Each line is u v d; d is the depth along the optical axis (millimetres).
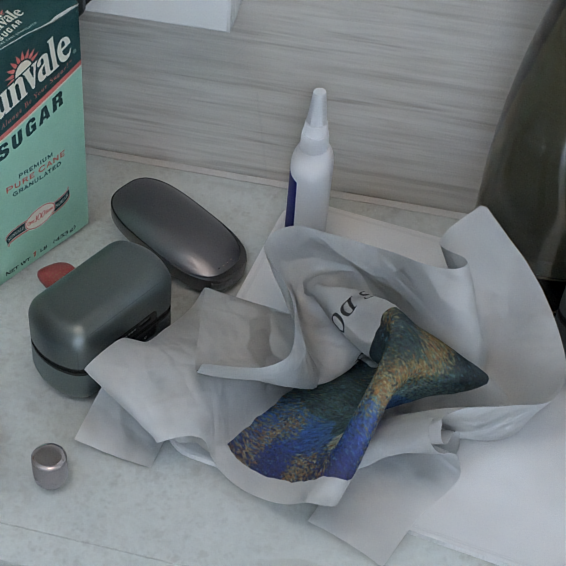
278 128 886
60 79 786
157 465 769
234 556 729
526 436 770
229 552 731
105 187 919
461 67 810
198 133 909
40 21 750
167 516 747
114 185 920
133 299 771
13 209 820
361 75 836
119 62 882
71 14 763
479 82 815
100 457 774
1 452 778
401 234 877
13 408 799
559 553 720
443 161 868
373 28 807
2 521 748
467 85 819
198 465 769
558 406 783
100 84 901
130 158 938
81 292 770
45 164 818
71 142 828
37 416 794
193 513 748
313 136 794
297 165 807
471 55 802
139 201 868
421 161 873
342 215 890
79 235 890
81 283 775
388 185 896
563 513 736
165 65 873
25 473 768
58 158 825
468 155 858
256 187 915
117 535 740
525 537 727
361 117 860
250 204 905
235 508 749
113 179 924
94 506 753
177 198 870
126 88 897
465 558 725
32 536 741
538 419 778
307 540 735
